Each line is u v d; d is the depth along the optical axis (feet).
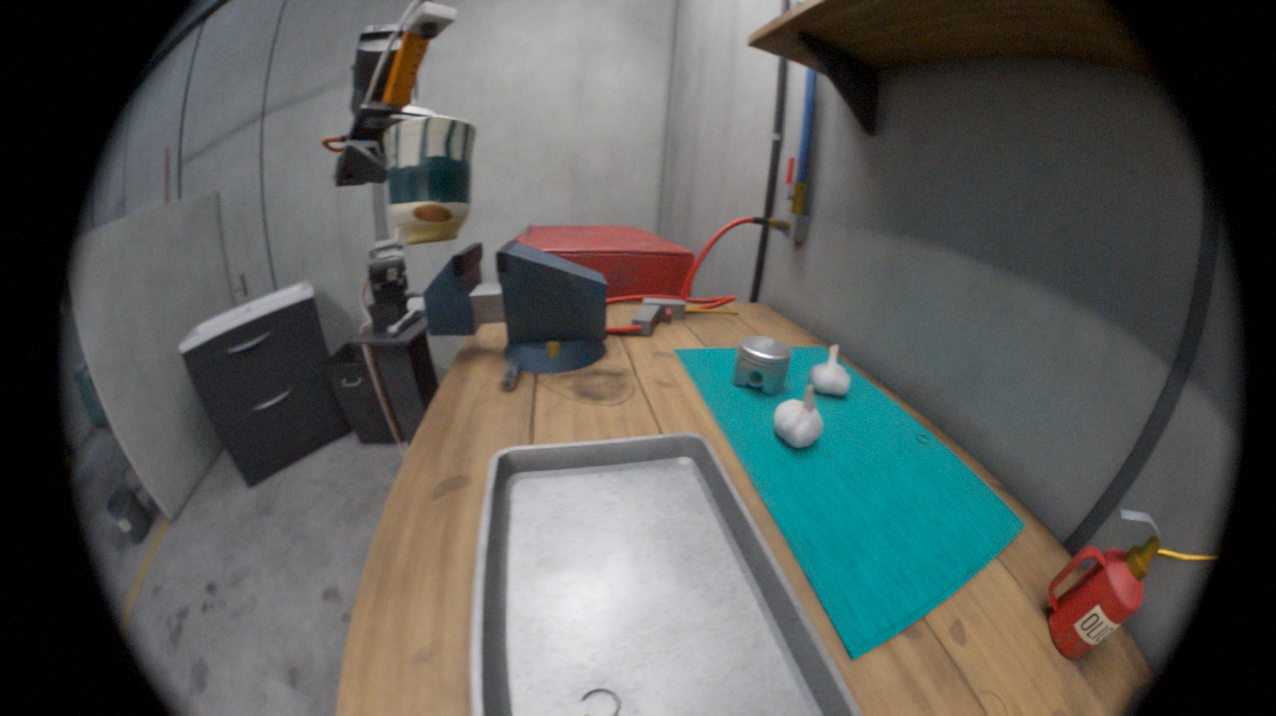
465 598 0.598
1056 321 0.720
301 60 2.190
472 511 0.823
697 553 0.781
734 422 1.280
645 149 5.164
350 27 2.312
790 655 0.525
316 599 2.166
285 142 2.951
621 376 1.555
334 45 2.380
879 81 1.271
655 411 1.333
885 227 1.570
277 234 3.727
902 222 1.447
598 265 2.852
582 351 1.604
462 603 0.585
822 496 0.949
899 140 1.307
